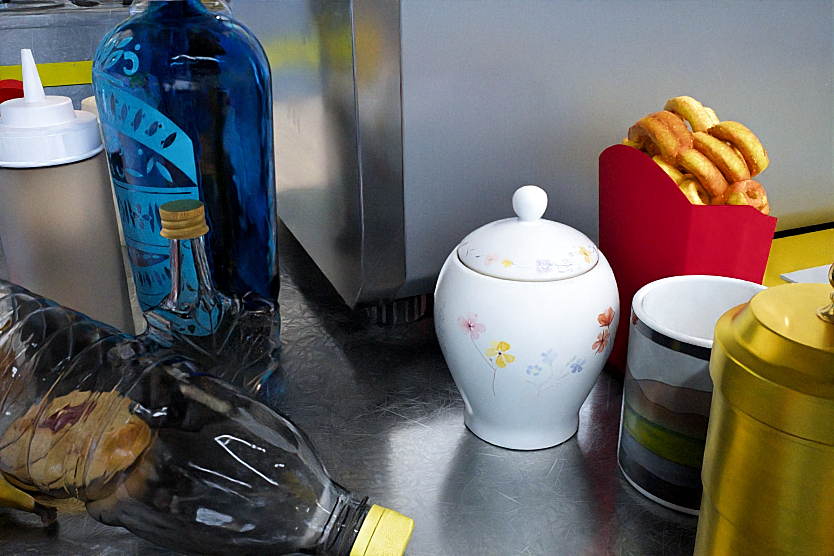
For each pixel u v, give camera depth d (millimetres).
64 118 498
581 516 401
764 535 280
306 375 532
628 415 414
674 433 388
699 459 386
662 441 394
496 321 409
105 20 3206
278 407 496
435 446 457
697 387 373
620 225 479
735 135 425
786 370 261
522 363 412
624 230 476
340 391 513
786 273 621
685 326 443
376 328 594
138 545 385
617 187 475
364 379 526
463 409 492
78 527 397
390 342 573
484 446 456
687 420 382
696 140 436
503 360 413
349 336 582
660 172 432
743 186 429
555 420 444
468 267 427
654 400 391
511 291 407
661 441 394
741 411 275
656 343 382
